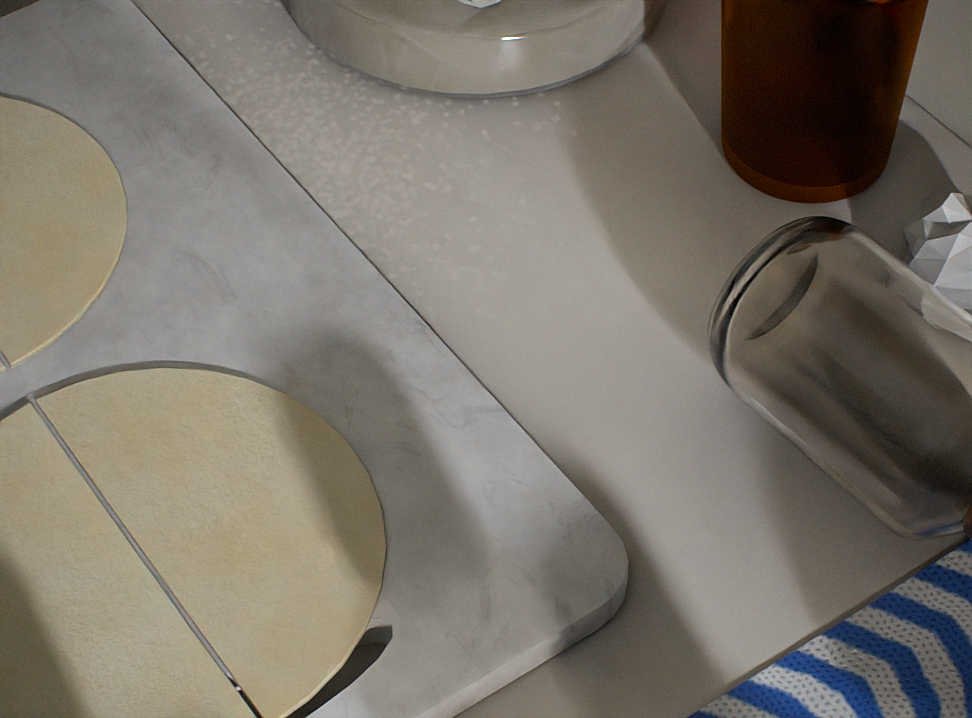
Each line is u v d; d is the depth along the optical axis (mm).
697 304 598
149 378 565
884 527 546
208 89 645
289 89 660
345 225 620
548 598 519
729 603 531
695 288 602
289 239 602
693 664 519
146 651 508
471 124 648
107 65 653
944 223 583
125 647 509
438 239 616
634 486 556
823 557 540
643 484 556
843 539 543
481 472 545
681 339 589
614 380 580
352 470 544
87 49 658
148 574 523
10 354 572
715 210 623
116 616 515
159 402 560
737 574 537
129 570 524
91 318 583
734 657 520
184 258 597
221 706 497
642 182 631
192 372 566
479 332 592
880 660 518
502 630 513
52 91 645
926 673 515
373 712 498
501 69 647
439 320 595
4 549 528
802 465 559
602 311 597
